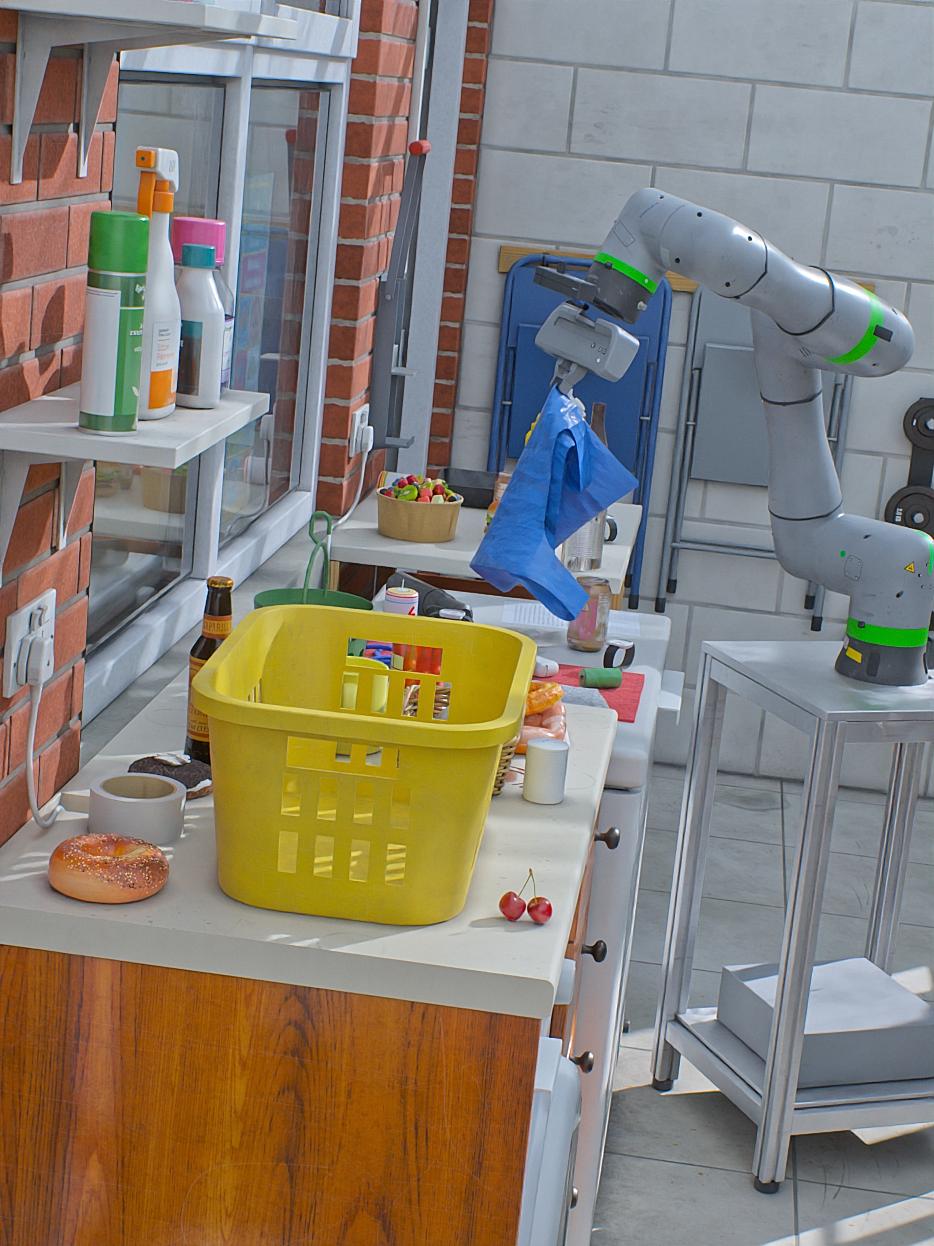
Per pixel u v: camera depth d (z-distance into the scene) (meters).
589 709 3.163
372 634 2.640
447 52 5.691
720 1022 4.085
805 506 3.852
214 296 2.354
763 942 4.925
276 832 2.267
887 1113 3.831
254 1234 2.288
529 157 5.860
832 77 5.723
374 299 4.463
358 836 2.259
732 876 5.328
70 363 2.452
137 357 2.153
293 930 2.251
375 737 2.206
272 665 2.615
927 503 5.859
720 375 5.844
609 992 3.285
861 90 5.723
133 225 2.113
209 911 2.280
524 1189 2.415
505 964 2.217
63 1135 2.291
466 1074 2.222
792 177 5.790
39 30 2.155
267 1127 2.261
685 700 6.116
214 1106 2.263
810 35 5.708
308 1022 2.231
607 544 4.388
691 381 5.931
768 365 3.758
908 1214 3.760
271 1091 2.252
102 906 2.266
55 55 2.285
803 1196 3.787
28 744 2.396
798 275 3.412
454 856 2.280
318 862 2.439
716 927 4.987
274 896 2.290
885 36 5.686
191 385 2.358
